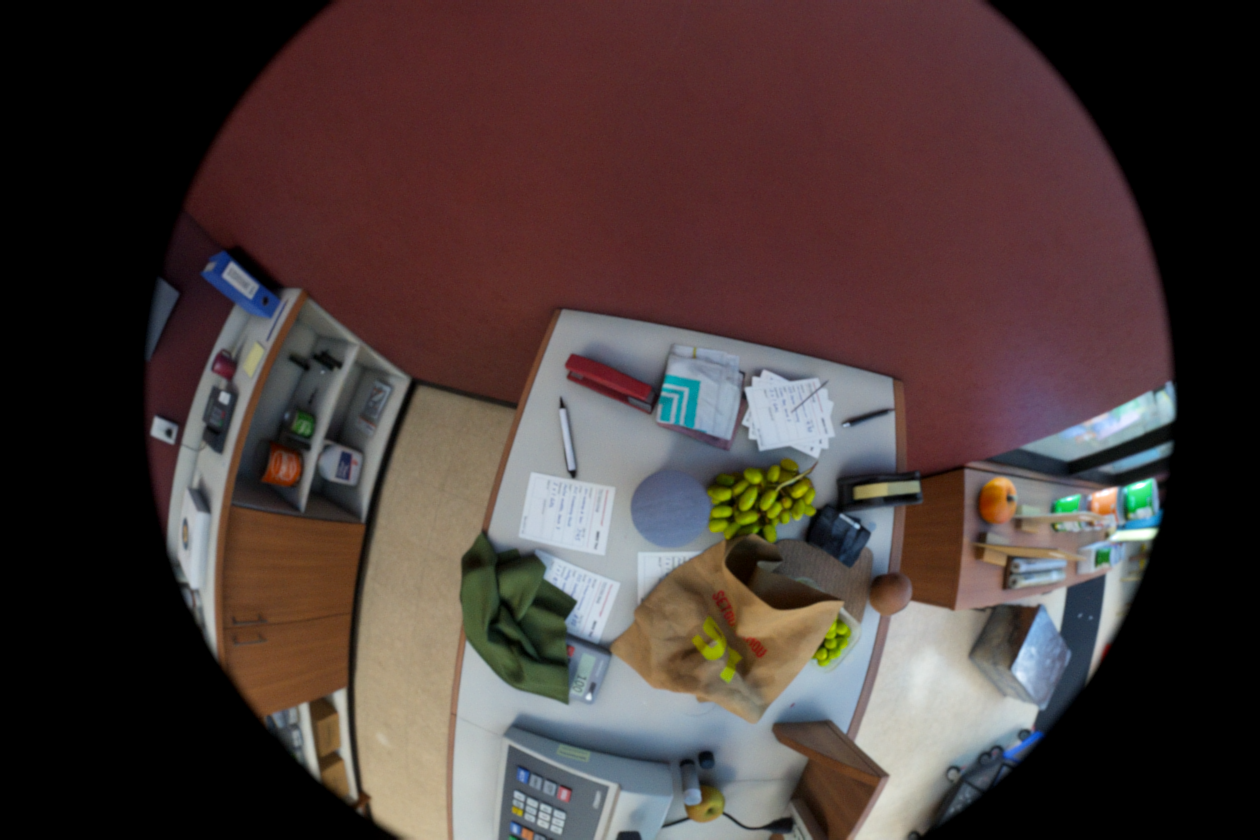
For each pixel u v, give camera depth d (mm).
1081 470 808
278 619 558
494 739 327
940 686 953
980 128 148
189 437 419
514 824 213
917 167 219
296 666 557
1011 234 222
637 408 541
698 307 539
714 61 190
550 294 584
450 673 1023
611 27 169
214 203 268
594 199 367
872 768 197
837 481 499
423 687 969
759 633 365
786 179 289
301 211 376
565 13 155
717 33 165
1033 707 680
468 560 442
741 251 404
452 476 1377
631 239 425
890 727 899
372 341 1061
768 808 273
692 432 523
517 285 572
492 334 793
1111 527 744
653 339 596
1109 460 631
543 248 468
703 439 525
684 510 390
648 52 190
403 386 1409
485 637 367
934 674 991
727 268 440
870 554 456
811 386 544
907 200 257
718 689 321
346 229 441
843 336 512
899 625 1128
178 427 369
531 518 479
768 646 362
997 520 798
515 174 338
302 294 701
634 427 537
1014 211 197
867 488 443
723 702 311
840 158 246
